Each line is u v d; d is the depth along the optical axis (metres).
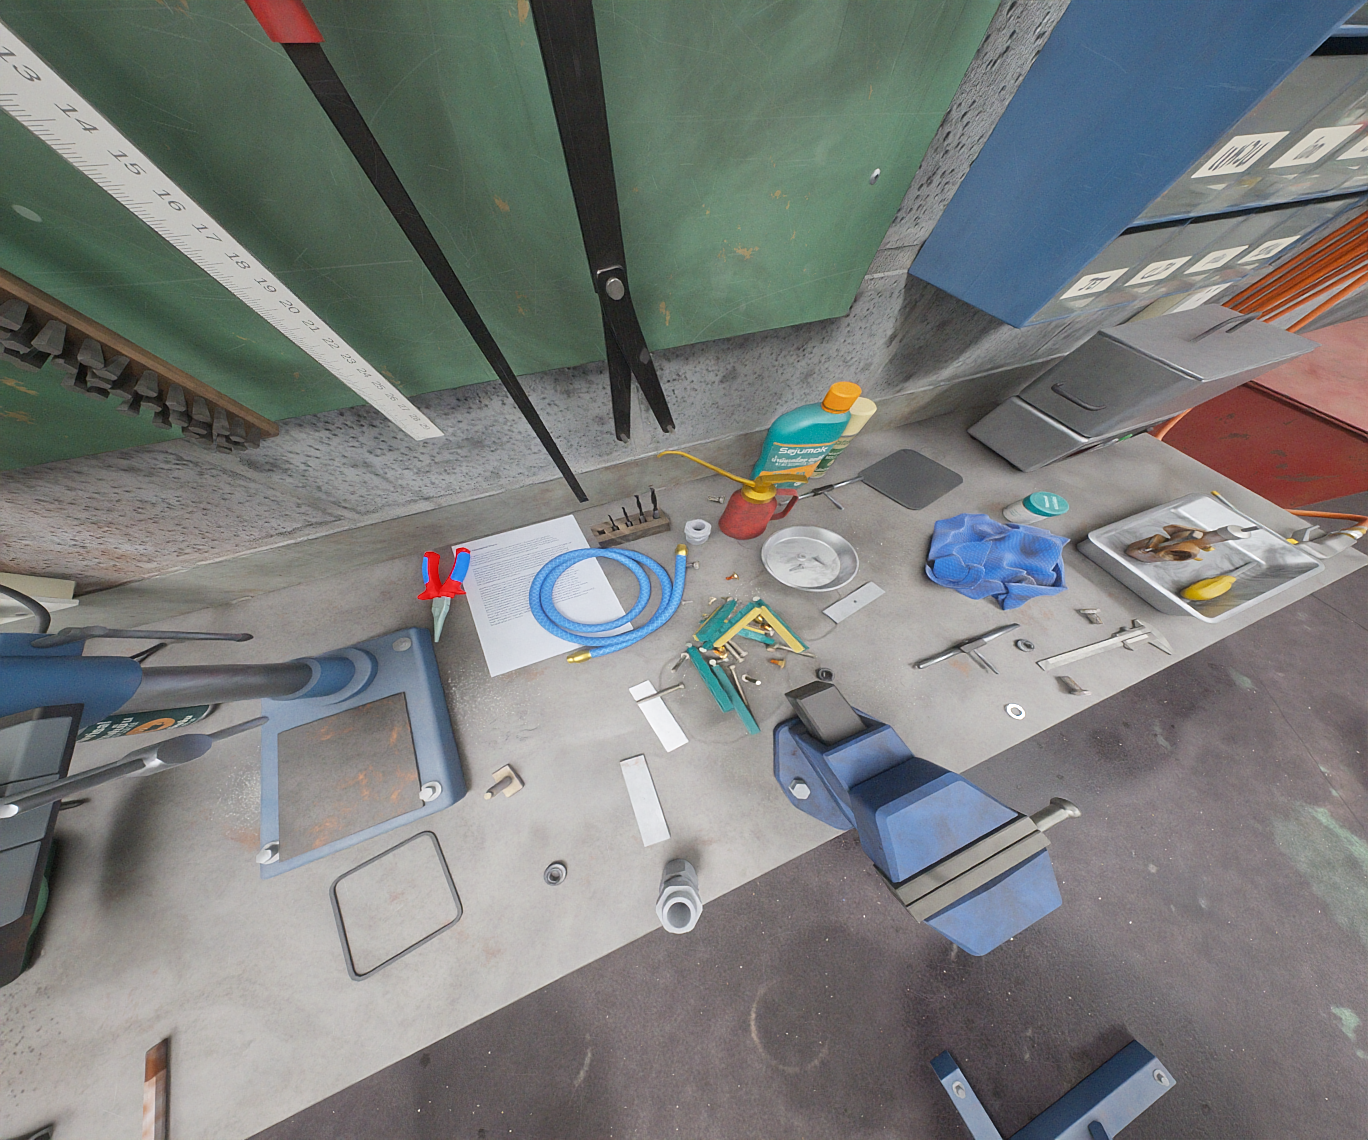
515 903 0.308
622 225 0.193
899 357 0.440
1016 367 0.576
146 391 0.150
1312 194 0.238
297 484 0.311
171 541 0.324
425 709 0.358
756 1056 0.782
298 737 0.341
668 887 0.284
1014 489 0.566
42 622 0.276
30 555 0.288
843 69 0.164
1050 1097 0.761
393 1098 0.744
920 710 0.395
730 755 0.369
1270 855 0.979
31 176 0.121
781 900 0.912
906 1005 0.824
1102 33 0.181
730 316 0.272
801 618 0.448
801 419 0.394
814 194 0.211
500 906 0.307
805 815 0.344
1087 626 0.450
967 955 0.868
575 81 0.127
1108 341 0.420
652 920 0.305
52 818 0.146
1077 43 0.189
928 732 0.384
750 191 0.198
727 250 0.224
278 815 0.310
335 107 0.112
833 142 0.190
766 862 0.326
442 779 0.329
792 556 0.477
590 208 0.162
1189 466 0.600
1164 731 1.135
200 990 0.279
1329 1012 0.832
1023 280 0.253
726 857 0.327
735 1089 0.758
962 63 0.177
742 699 0.392
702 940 0.872
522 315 0.219
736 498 0.429
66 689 0.190
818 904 0.910
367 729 0.345
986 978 0.849
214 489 0.288
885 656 0.425
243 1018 0.272
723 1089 0.758
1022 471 0.587
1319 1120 0.753
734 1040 0.793
